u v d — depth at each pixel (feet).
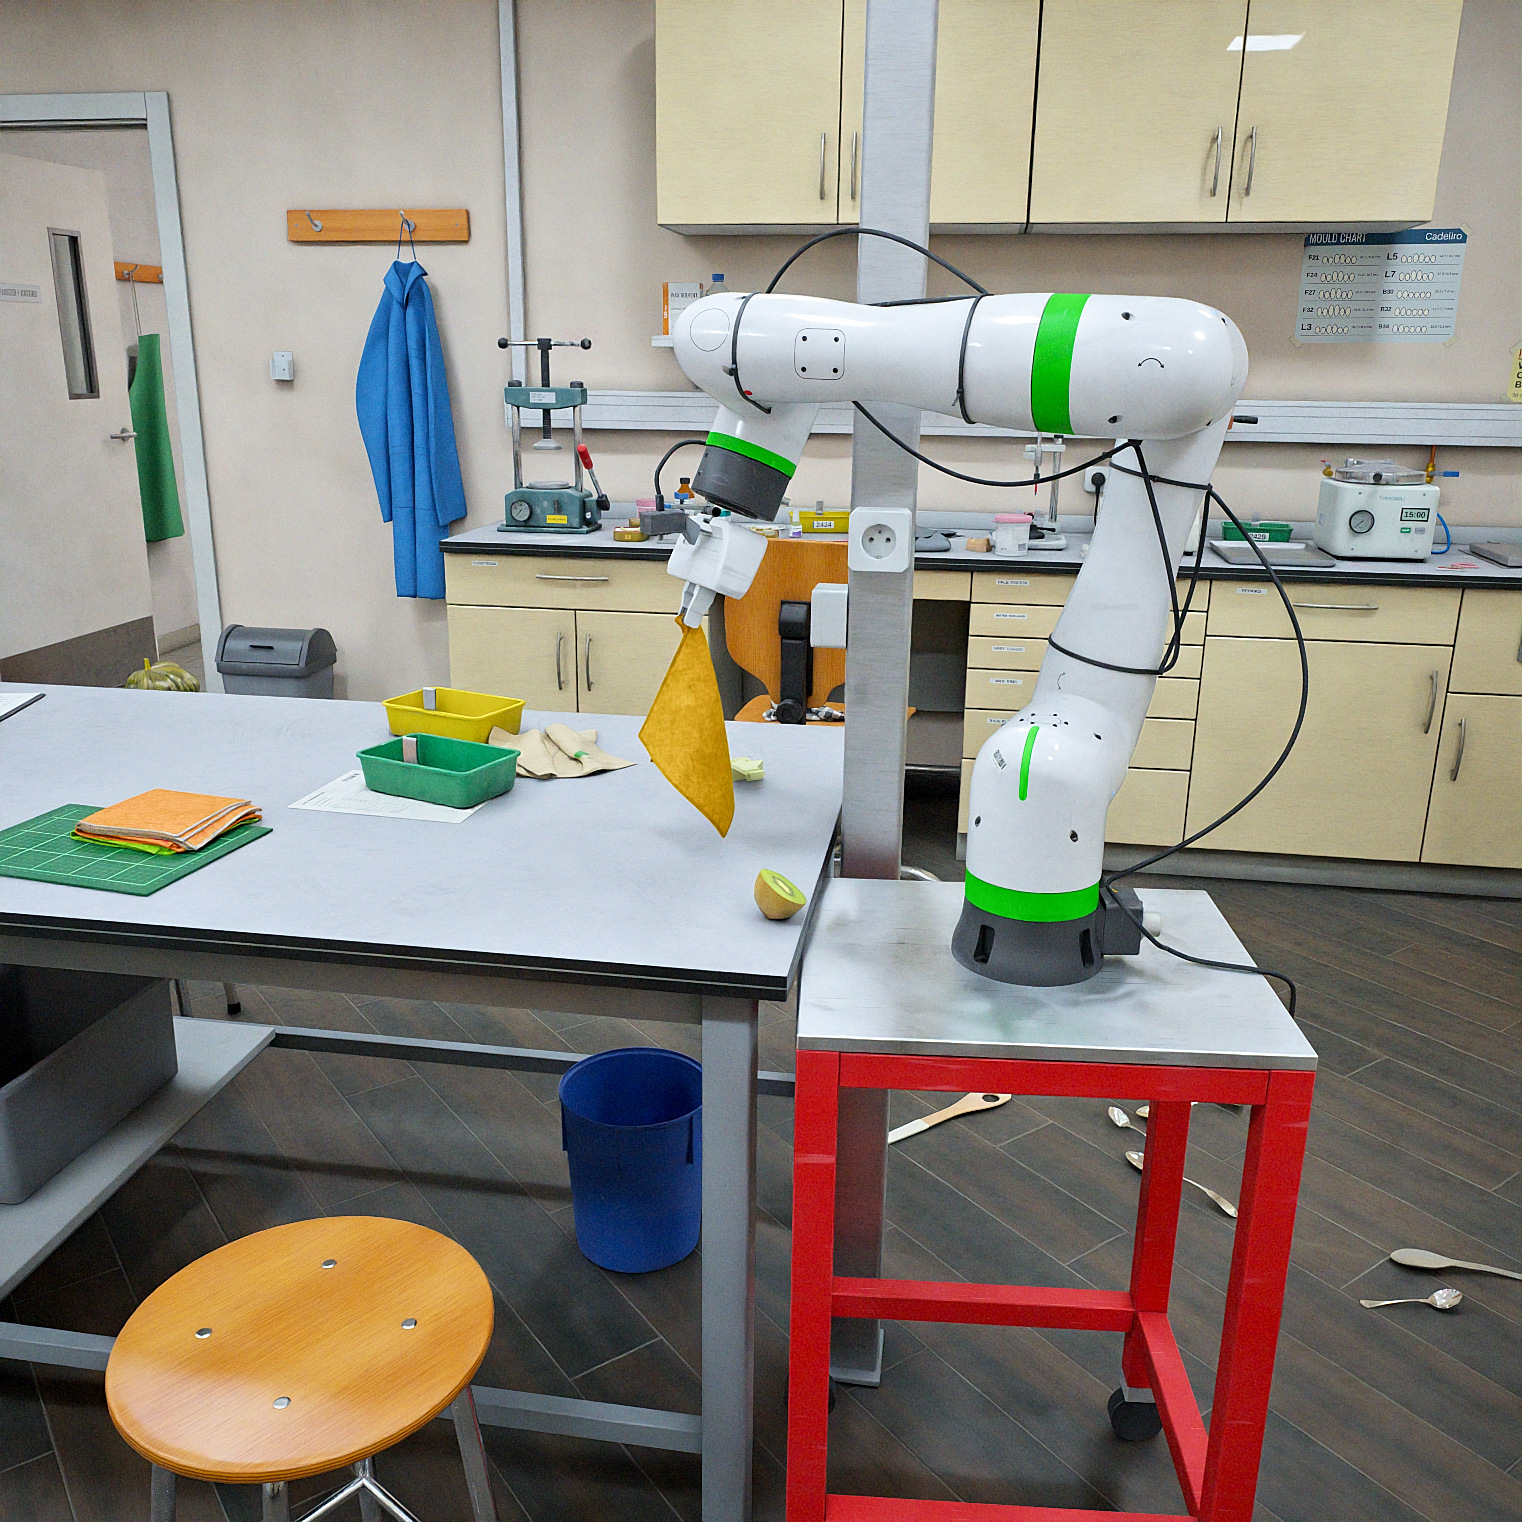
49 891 4.755
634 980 4.262
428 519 13.942
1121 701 4.717
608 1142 6.583
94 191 17.390
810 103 11.706
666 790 5.932
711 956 4.299
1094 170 11.487
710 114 11.863
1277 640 11.320
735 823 5.523
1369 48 10.914
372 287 13.834
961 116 11.540
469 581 12.342
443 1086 8.564
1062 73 11.324
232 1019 9.392
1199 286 12.569
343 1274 4.218
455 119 13.244
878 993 4.329
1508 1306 6.671
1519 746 11.235
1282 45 11.007
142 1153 6.501
